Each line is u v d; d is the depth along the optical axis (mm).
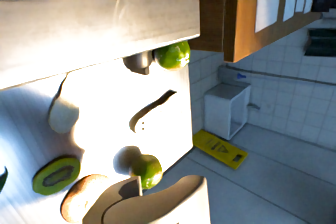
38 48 109
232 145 2013
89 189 252
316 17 945
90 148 245
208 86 2115
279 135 2162
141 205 148
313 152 1887
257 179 1663
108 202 158
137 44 156
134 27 150
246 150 1994
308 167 1730
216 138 2107
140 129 286
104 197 167
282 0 545
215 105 2025
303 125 1984
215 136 2136
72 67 125
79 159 238
